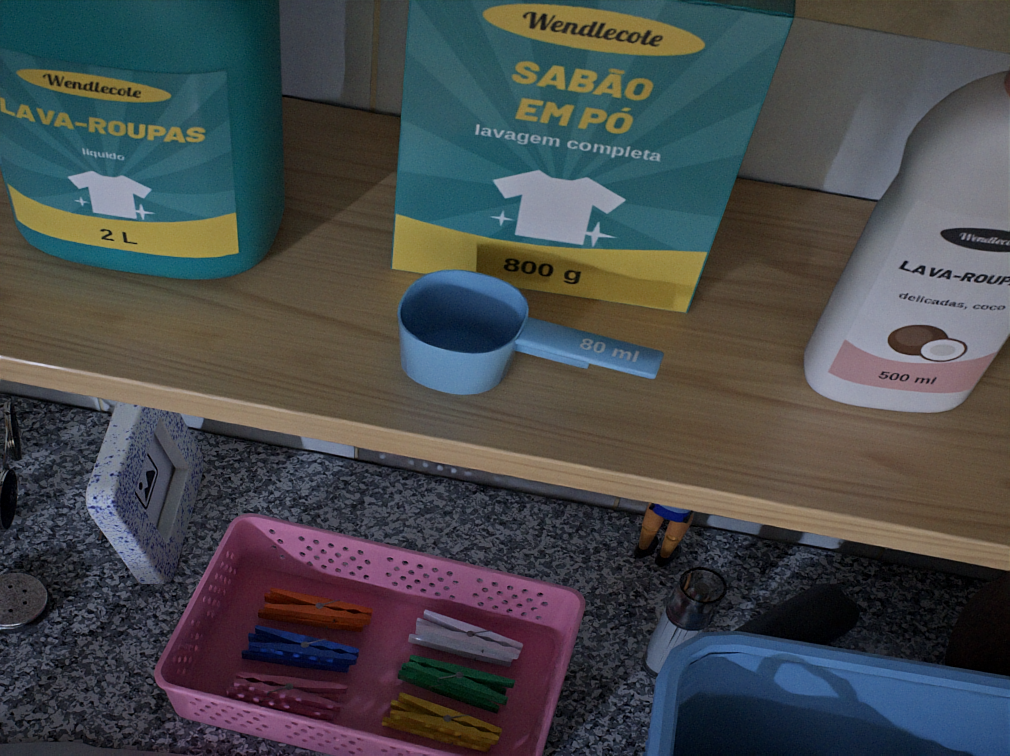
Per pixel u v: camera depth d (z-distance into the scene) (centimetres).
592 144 62.3
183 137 60.5
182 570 102.8
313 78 78.8
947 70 70.5
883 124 74.1
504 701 95.9
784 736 87.3
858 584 107.2
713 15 55.6
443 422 65.0
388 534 106.5
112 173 62.7
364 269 71.2
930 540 63.7
